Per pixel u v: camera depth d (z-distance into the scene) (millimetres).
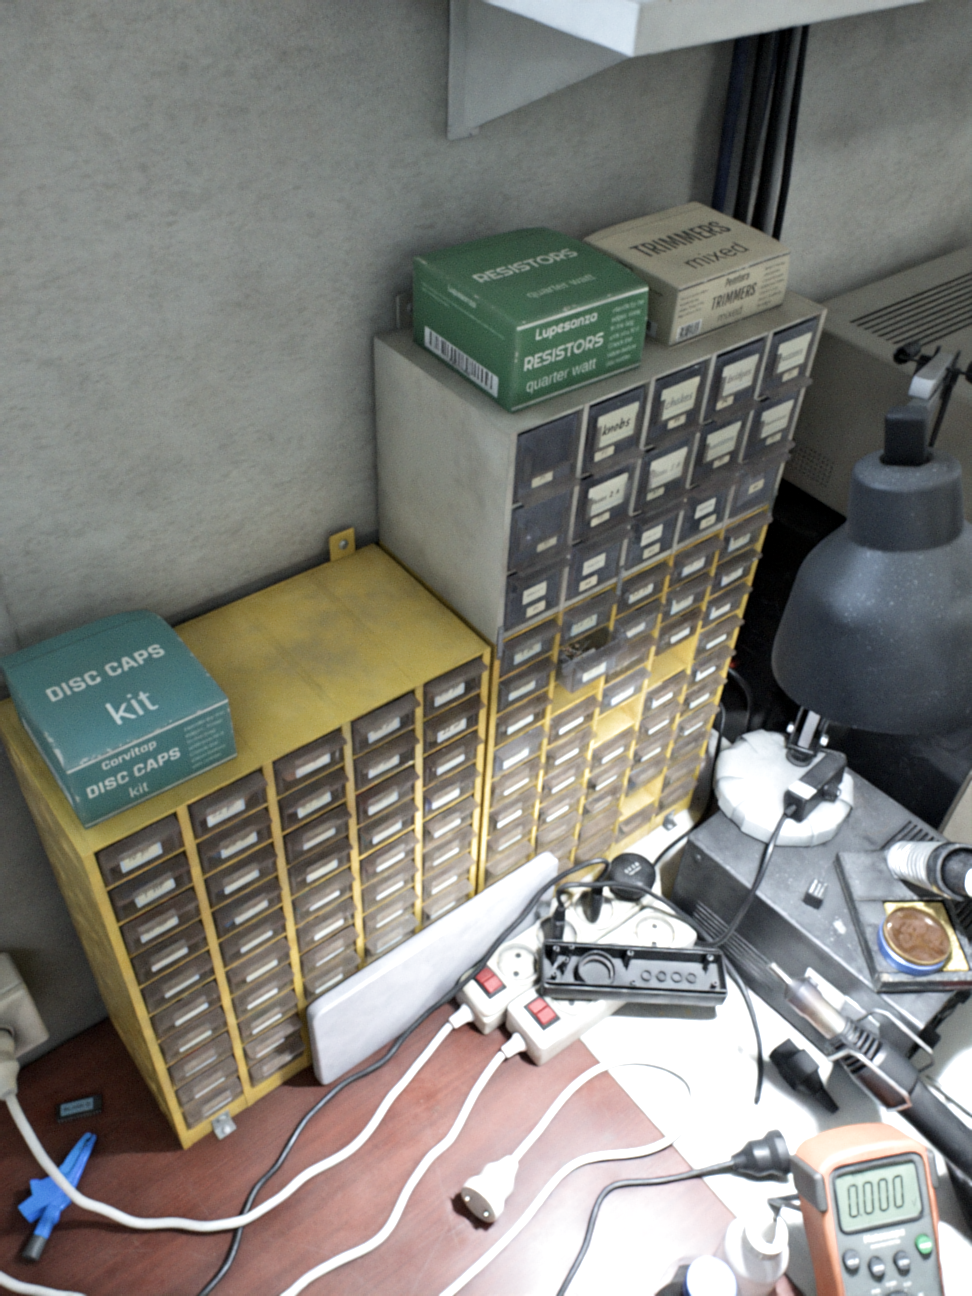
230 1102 914
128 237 597
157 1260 848
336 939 901
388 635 776
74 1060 961
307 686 735
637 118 785
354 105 638
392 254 716
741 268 741
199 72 571
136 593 741
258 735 701
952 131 1053
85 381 629
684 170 847
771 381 830
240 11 567
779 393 859
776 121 839
